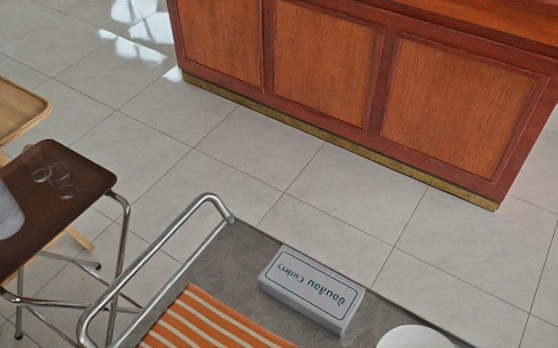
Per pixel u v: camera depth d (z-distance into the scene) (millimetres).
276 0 2222
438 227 2262
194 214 2333
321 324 1078
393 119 2278
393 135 2342
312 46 2275
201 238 2237
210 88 2956
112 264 2147
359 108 2355
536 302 1997
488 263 2126
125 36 3434
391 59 2064
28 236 1308
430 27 1870
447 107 2068
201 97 2949
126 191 2439
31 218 1350
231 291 1149
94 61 3226
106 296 1035
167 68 3161
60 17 3626
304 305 1068
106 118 2826
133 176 2508
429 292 2034
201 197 1220
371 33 2048
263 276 1119
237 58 2624
